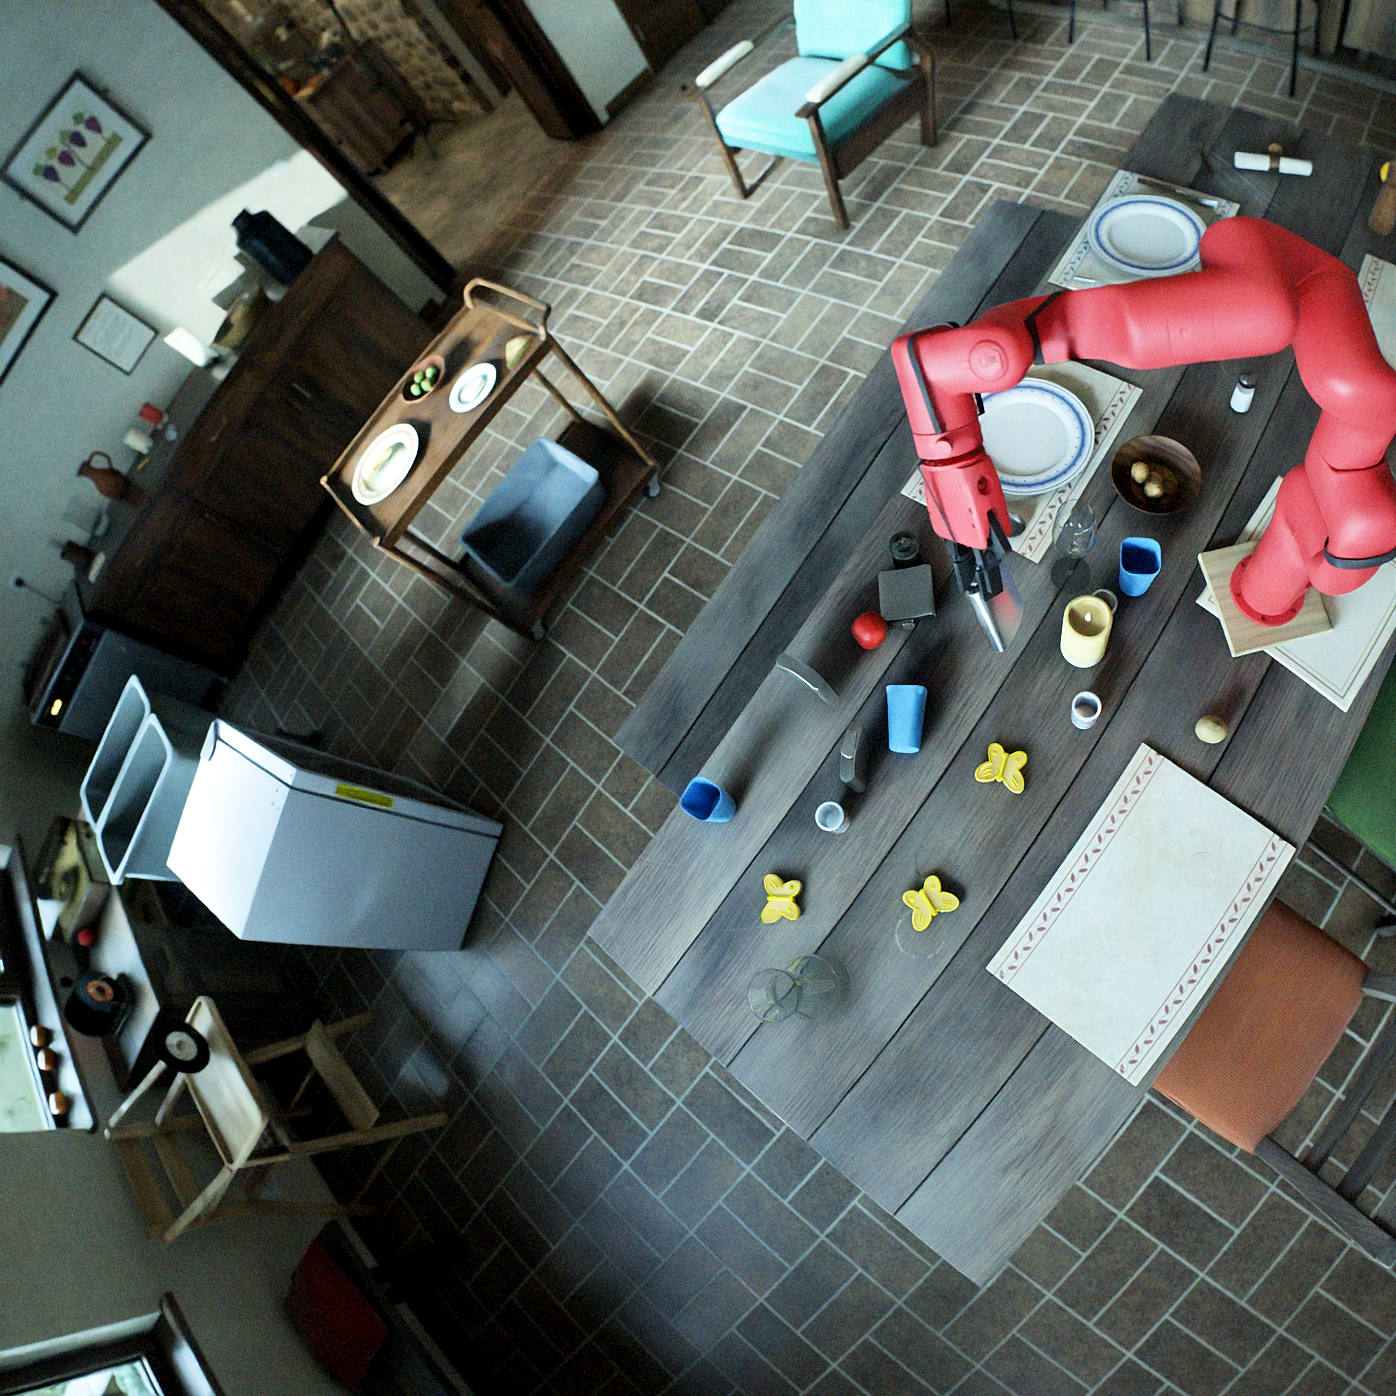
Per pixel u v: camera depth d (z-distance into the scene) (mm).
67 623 2657
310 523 3423
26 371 2223
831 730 1249
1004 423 1264
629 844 2194
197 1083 1656
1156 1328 1262
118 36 1771
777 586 1727
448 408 1941
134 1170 1556
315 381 2868
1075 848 1034
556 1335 1809
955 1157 971
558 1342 1799
